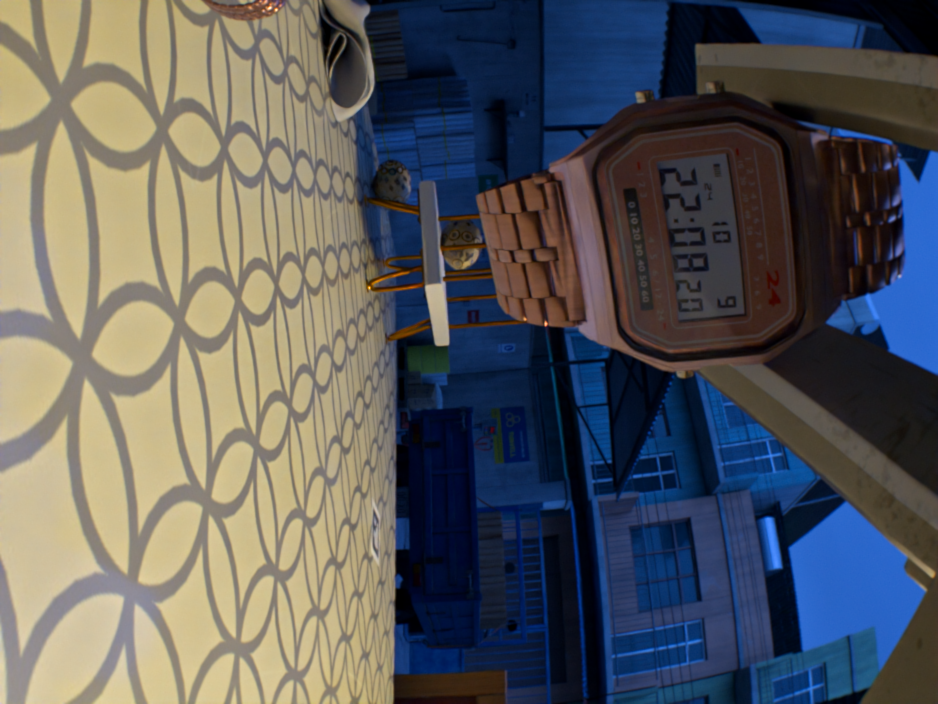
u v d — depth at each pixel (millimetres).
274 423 318
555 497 8745
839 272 64
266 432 303
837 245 63
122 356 174
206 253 244
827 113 55
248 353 287
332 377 470
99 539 150
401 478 4113
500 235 86
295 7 422
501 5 5400
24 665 108
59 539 132
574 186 75
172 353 208
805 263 63
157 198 203
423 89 5739
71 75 149
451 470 3795
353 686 446
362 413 594
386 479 731
